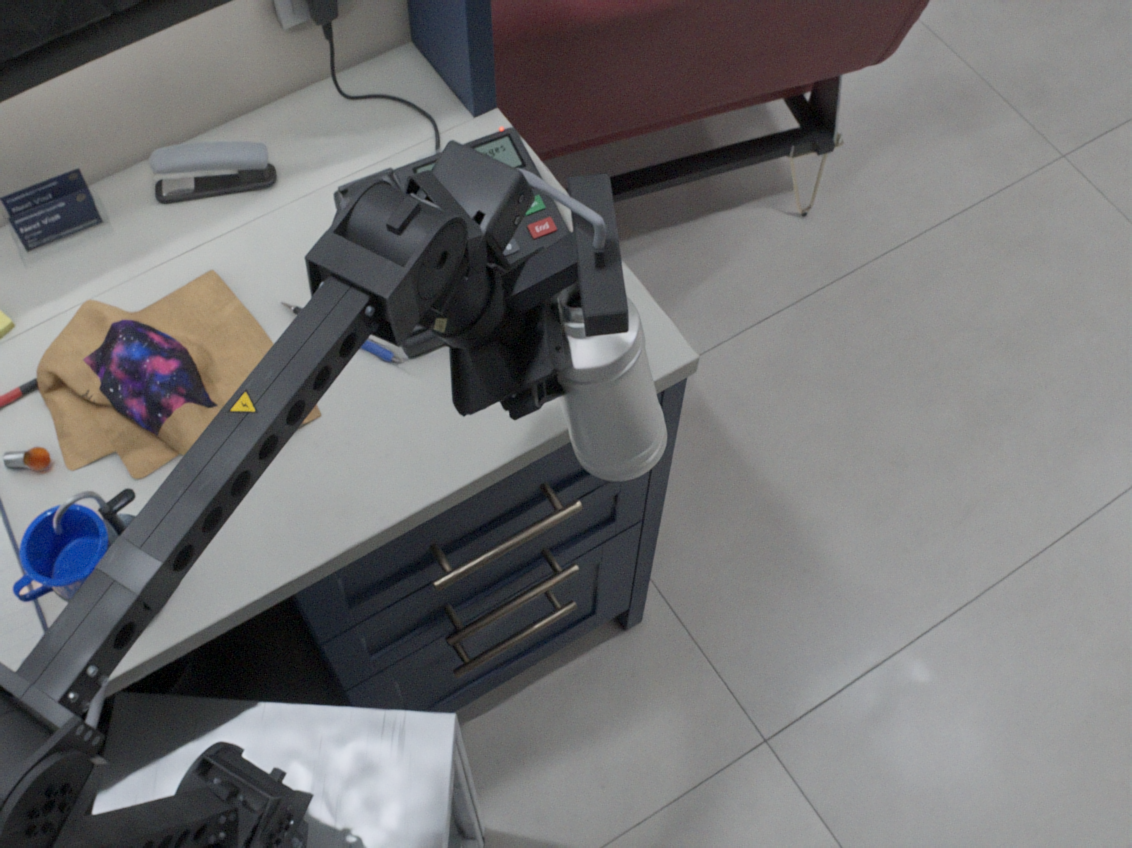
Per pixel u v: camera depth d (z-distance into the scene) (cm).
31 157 120.3
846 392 205.3
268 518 109.5
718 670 182.1
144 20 97.7
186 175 124.4
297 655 182.6
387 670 140.8
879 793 173.4
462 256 79.4
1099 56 245.5
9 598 104.6
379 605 124.9
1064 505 195.6
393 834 113.4
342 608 120.4
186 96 125.9
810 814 171.9
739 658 183.0
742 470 198.1
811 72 187.8
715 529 193.1
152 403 108.8
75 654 63.7
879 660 183.0
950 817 171.6
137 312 119.6
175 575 67.9
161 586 66.9
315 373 71.9
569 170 227.6
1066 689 180.7
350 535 108.8
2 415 114.3
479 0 118.9
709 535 192.6
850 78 240.2
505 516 126.4
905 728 178.0
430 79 135.1
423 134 131.2
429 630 138.3
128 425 112.0
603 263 81.6
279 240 124.3
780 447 200.2
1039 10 251.7
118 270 122.4
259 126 131.7
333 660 129.5
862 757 175.9
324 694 179.8
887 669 182.3
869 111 236.0
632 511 144.9
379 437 113.5
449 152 82.9
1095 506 195.5
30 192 119.0
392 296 72.7
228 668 174.3
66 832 64.3
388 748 117.3
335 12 122.1
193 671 154.4
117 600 65.1
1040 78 241.7
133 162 128.8
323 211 126.1
